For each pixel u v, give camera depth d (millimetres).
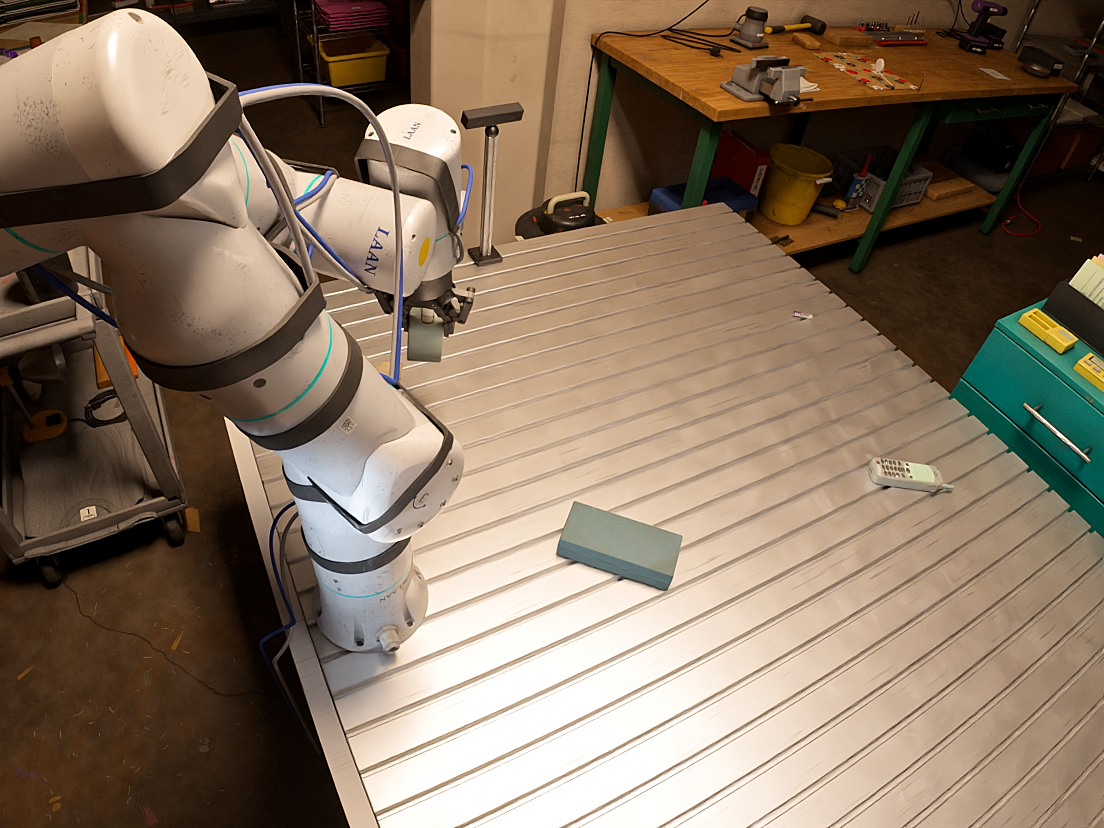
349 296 1408
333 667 875
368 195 661
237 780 1417
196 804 1369
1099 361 1246
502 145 2323
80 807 1322
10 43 2455
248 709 1531
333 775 784
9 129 272
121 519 1645
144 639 1614
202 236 349
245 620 1685
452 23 2024
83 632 1602
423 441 599
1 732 1399
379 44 3612
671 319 1466
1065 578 1068
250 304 385
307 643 897
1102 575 1077
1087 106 3980
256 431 475
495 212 2505
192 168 310
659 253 1631
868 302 2928
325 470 543
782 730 867
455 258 834
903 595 1026
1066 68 4046
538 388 1270
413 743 819
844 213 3061
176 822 1336
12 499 1660
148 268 343
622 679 902
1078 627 1015
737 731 874
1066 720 889
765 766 843
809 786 818
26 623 1594
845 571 1049
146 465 1792
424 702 868
